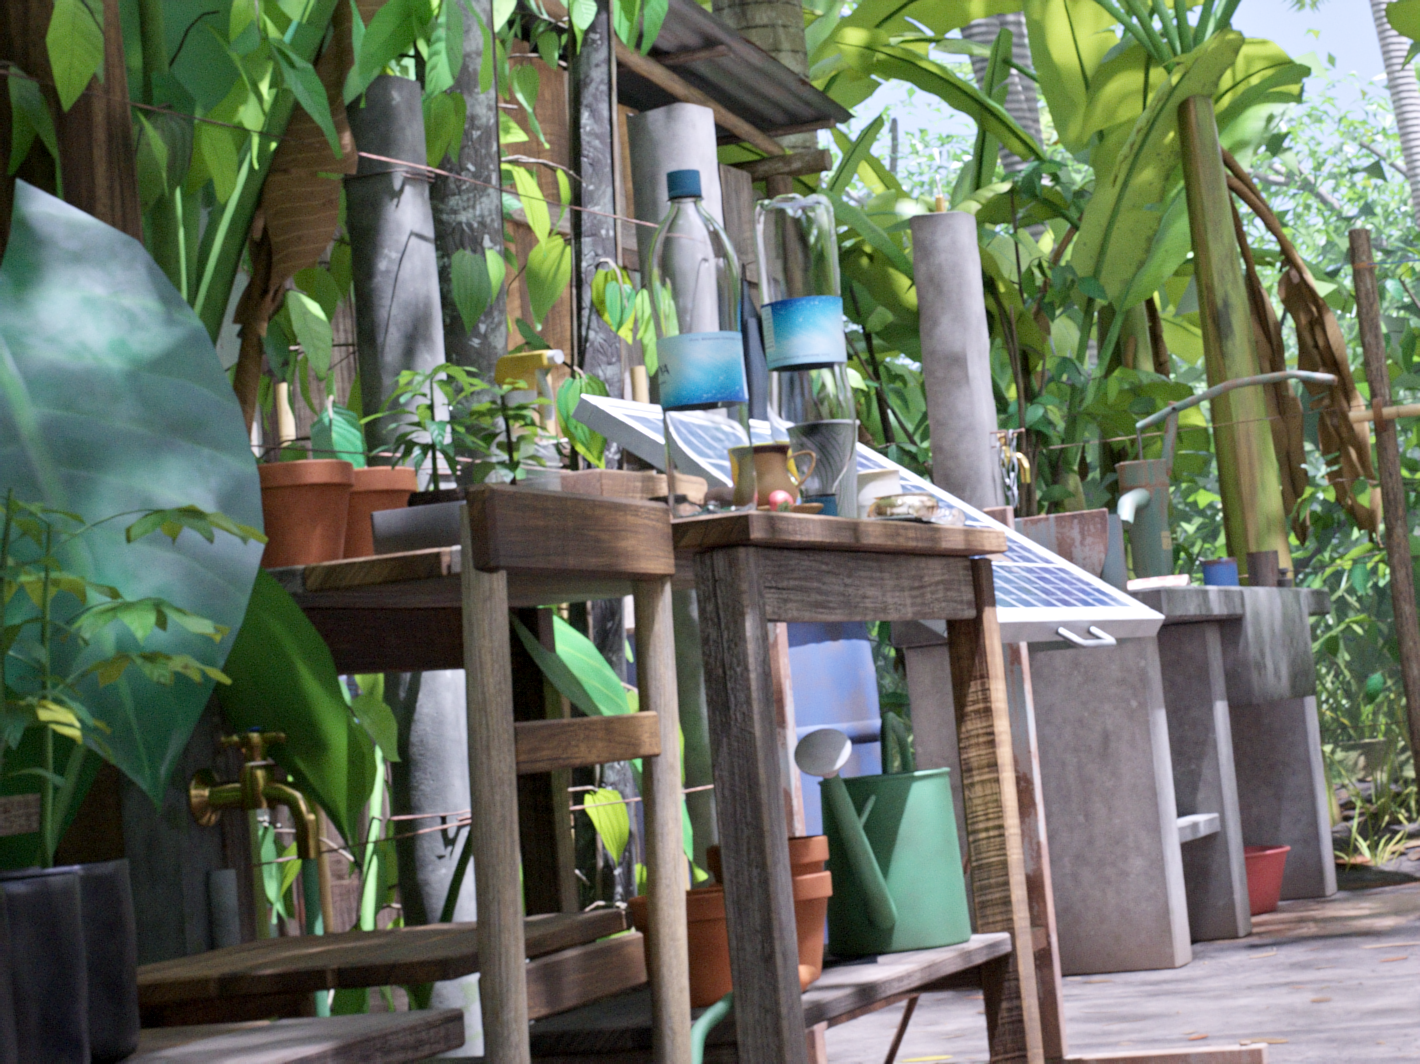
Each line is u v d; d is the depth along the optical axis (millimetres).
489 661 2334
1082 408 9625
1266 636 7136
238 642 2874
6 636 1905
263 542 2073
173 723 2216
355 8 3780
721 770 2802
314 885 2853
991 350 9104
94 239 2485
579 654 3771
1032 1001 3471
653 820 2686
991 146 11855
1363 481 8803
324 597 3037
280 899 4031
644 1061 2814
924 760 6424
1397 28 14009
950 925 3352
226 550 2320
